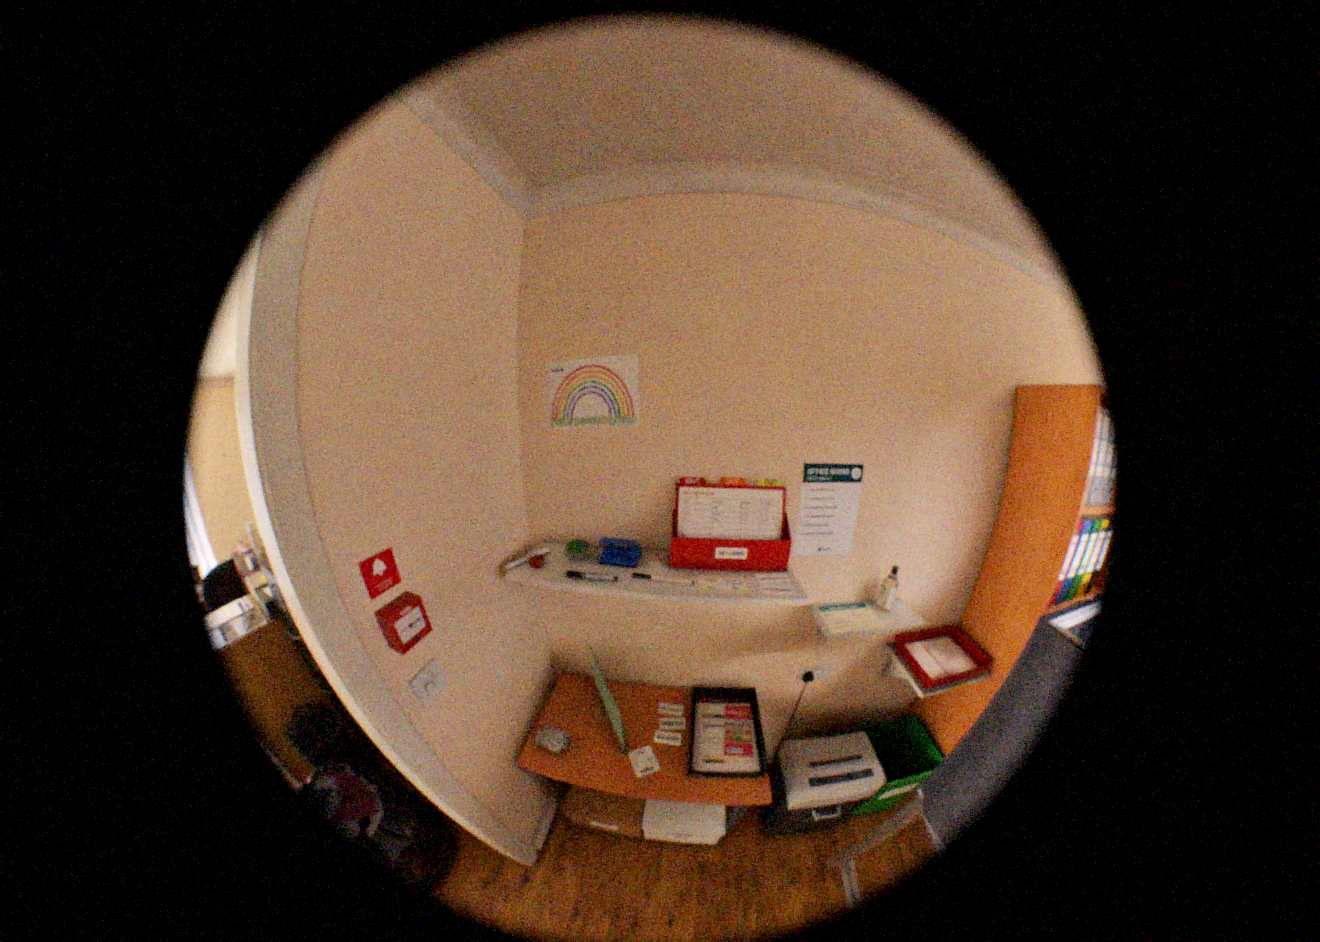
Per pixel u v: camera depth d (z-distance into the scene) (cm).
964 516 69.2
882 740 86.3
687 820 71.2
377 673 32.7
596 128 41.0
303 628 25.0
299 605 22.6
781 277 64.5
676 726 81.9
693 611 92.0
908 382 64.6
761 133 40.0
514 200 60.4
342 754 60.2
